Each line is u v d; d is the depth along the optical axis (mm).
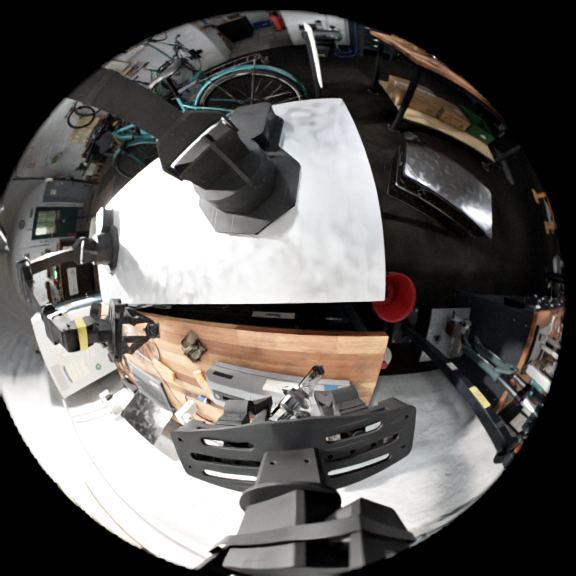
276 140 224
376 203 217
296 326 441
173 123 86
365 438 57
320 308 627
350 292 260
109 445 303
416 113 377
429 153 423
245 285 308
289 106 199
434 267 849
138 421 494
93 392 640
